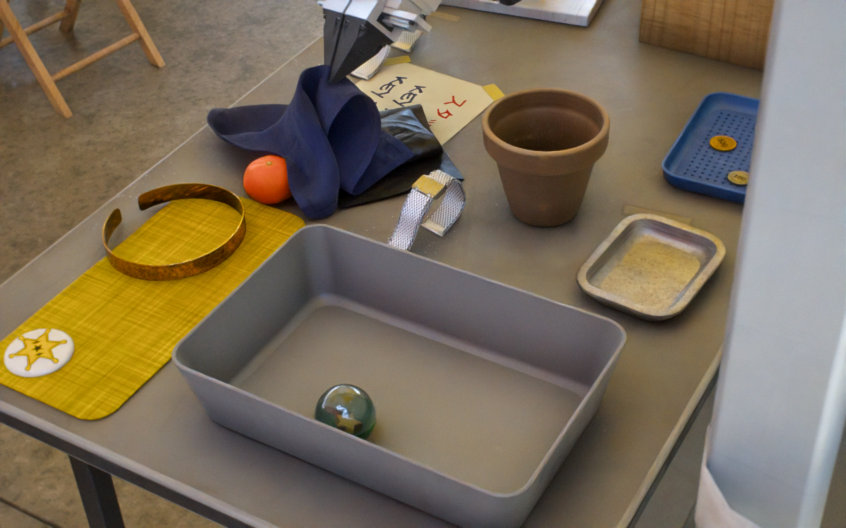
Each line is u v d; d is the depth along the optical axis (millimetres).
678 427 989
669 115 1338
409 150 1262
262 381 1034
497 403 1008
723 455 340
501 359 1045
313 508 934
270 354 1059
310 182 1235
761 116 278
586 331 996
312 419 907
